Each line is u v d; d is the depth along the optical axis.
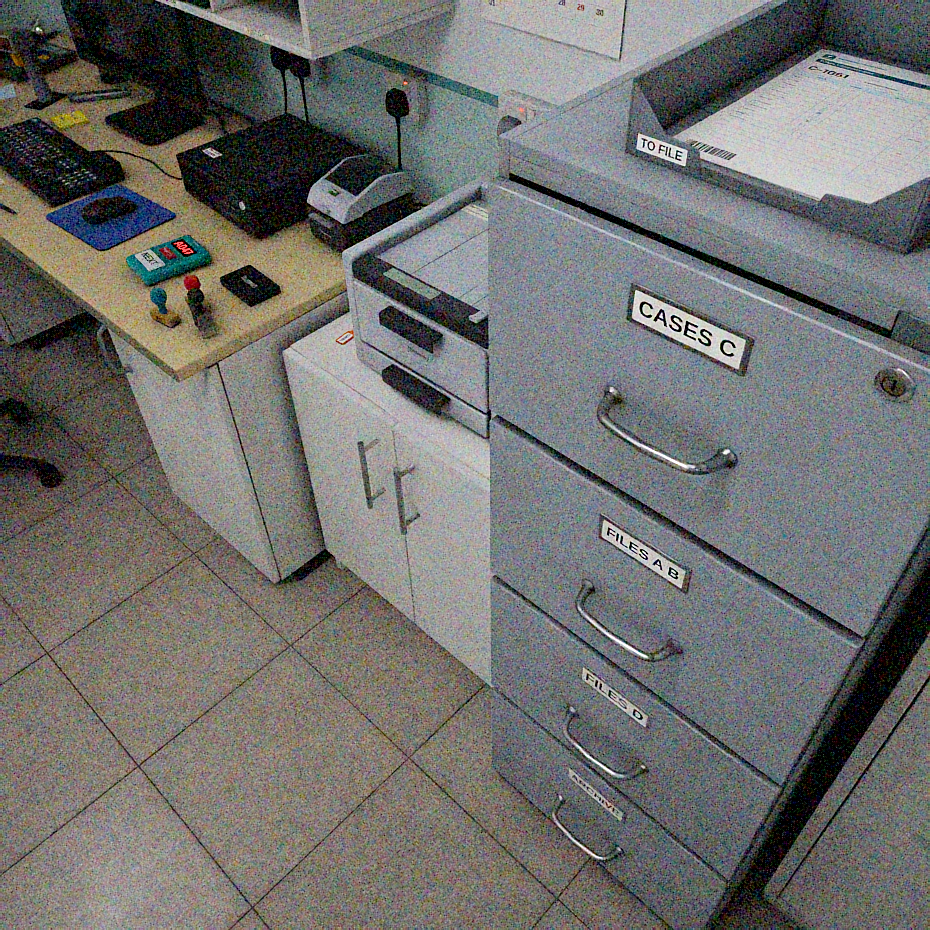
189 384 1.653
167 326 1.569
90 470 2.360
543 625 1.195
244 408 1.642
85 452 2.411
